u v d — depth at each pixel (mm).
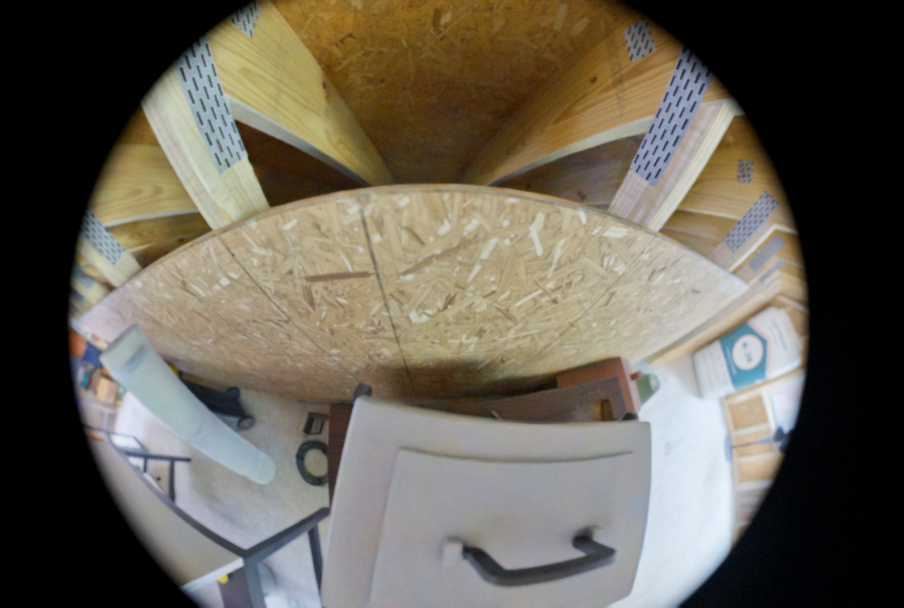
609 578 61
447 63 249
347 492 129
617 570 66
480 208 181
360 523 115
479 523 118
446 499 130
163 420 294
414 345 462
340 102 345
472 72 278
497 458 150
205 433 469
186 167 73
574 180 904
